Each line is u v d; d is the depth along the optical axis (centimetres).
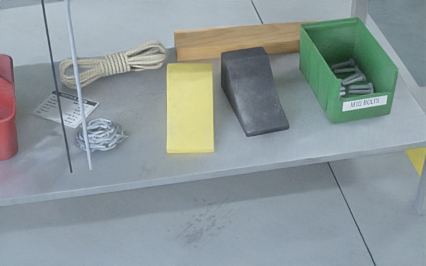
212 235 166.4
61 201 175.3
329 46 179.7
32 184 150.8
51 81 179.0
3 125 149.7
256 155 156.9
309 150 157.9
